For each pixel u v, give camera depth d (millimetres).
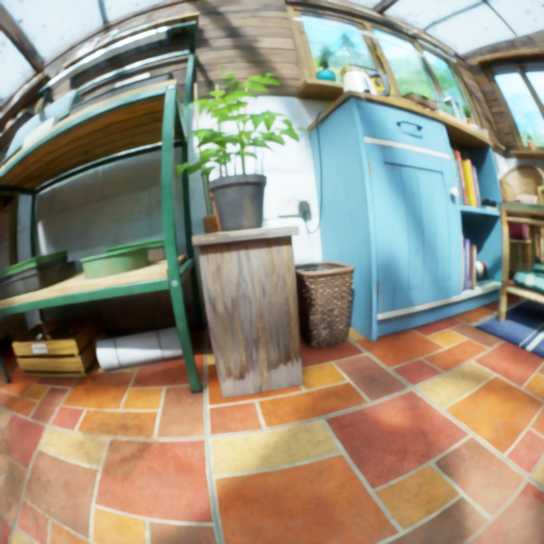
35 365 589
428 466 317
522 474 160
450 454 324
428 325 913
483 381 498
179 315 595
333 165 937
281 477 361
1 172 329
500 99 1122
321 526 248
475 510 163
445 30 854
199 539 214
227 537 227
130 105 515
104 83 776
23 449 216
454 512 187
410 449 373
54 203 861
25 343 566
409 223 821
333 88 944
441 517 191
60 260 659
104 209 952
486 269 1061
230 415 543
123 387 638
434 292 885
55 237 897
